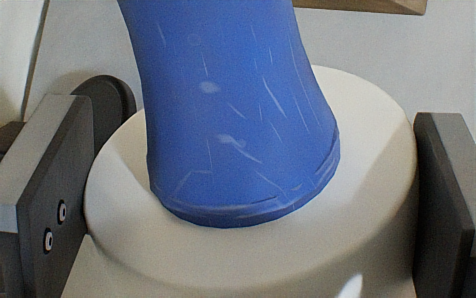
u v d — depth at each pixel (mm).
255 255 106
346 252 103
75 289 484
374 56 372
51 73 552
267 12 103
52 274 107
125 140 135
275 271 103
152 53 107
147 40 106
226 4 100
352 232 105
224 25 102
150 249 111
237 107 106
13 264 94
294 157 110
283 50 107
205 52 104
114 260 111
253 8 102
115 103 461
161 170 115
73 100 125
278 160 109
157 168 116
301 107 110
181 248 110
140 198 121
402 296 116
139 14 104
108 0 524
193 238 111
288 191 110
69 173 116
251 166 108
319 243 105
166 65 107
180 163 112
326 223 108
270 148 108
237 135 107
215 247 109
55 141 111
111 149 134
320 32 398
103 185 126
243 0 100
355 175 115
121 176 127
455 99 337
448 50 345
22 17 582
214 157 109
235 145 108
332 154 115
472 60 335
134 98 460
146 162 129
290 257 104
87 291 475
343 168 117
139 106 480
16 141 111
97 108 471
